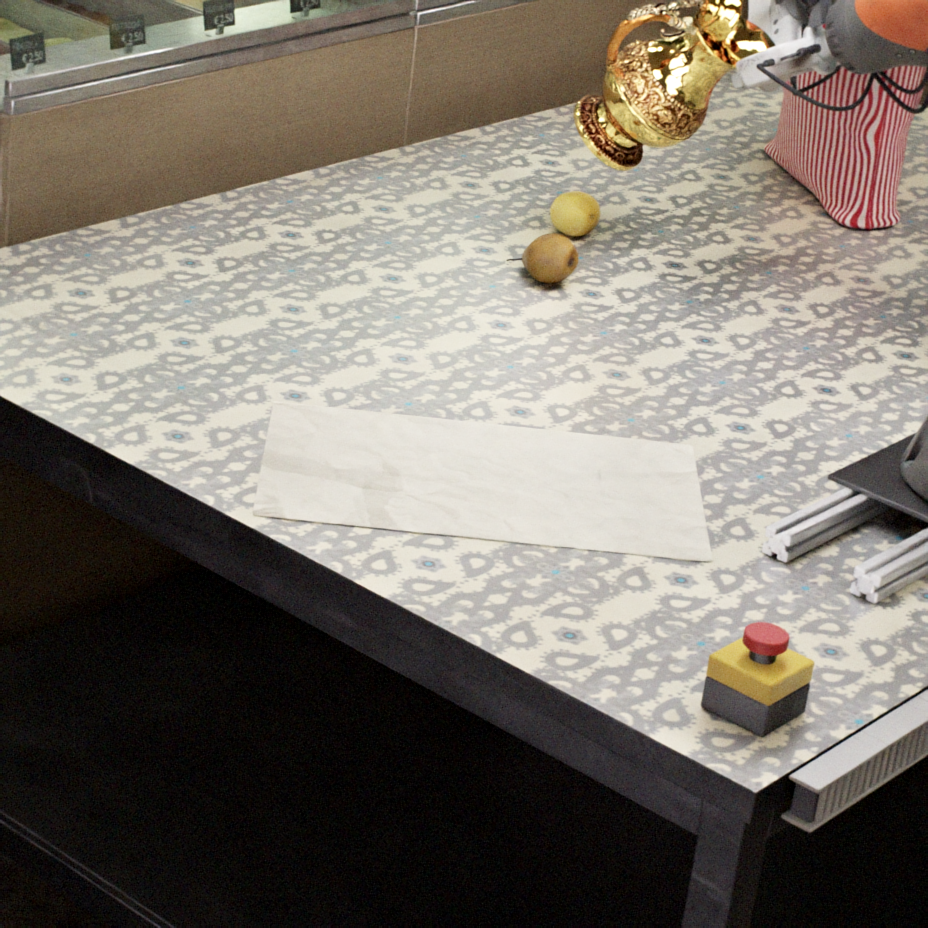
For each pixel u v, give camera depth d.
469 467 2.609
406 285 3.056
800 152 3.505
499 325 2.973
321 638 3.306
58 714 3.066
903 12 2.908
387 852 2.879
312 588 2.401
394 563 2.401
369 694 3.190
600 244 3.264
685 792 2.169
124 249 3.059
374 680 3.223
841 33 2.983
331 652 3.275
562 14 3.849
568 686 2.227
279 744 3.060
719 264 3.246
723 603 2.402
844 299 3.181
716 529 2.545
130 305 2.902
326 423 2.667
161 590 3.374
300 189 3.325
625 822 2.990
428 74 3.639
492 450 2.653
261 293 2.980
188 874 2.797
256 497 2.492
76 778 2.944
